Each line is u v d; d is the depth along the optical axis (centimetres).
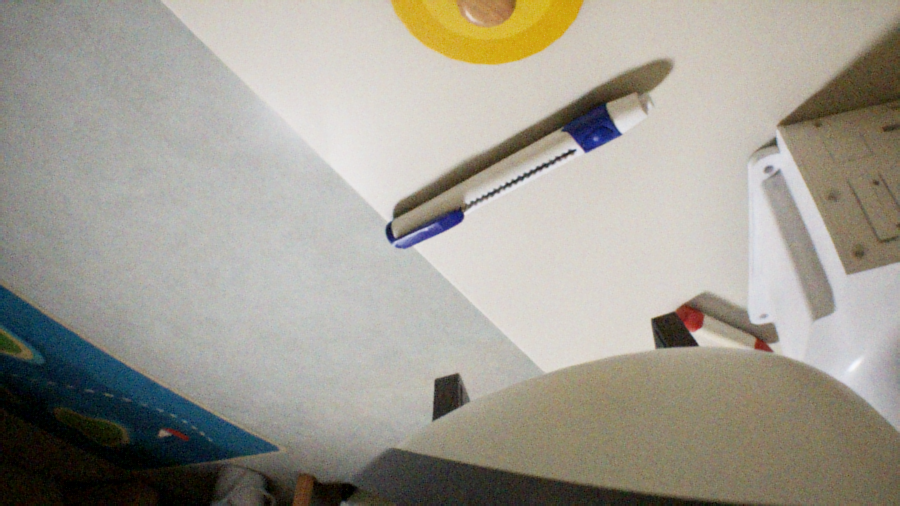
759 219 23.6
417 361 142.3
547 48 19.1
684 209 24.5
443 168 23.6
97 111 87.0
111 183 100.0
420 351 138.5
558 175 23.5
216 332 138.5
